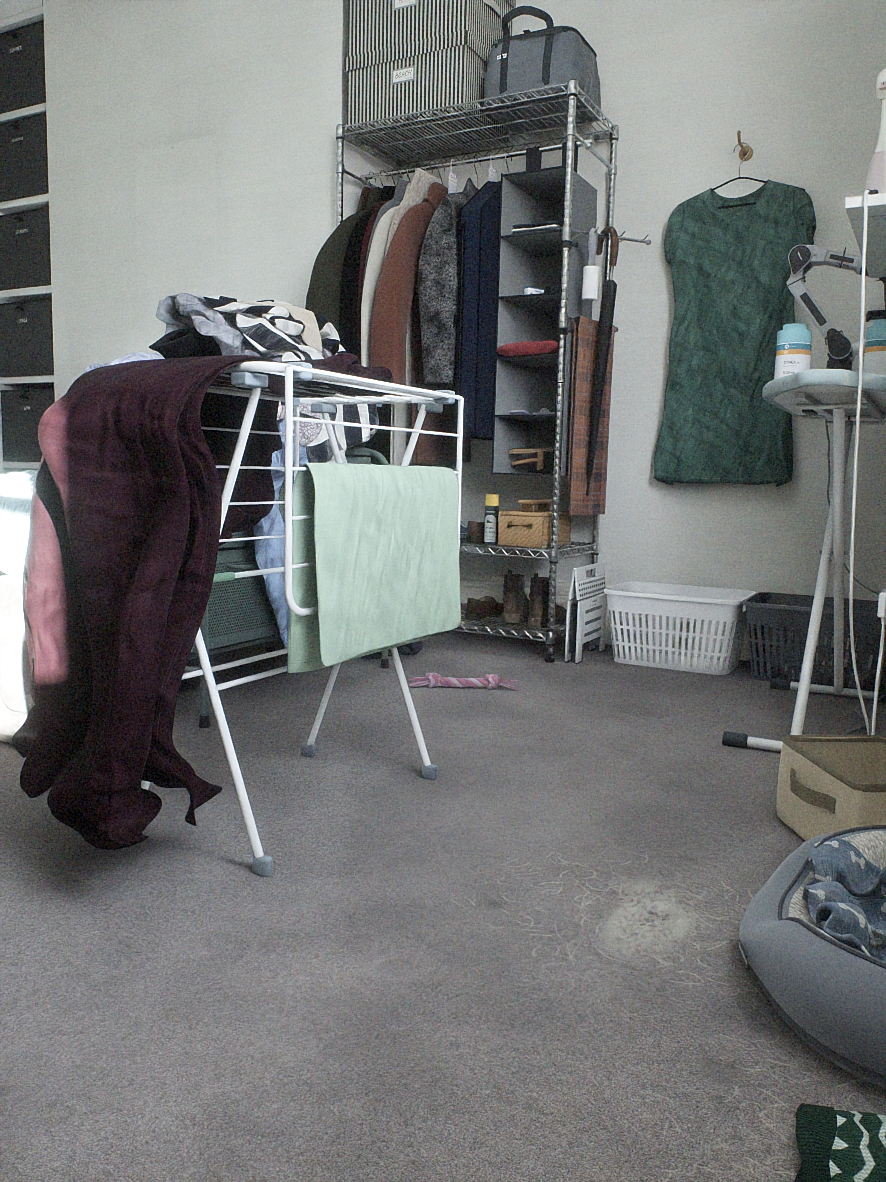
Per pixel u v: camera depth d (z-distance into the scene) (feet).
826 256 8.403
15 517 7.718
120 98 12.652
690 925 4.233
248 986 3.644
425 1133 2.859
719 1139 2.865
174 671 4.135
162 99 12.291
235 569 7.703
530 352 9.878
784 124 9.783
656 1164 2.754
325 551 4.487
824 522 9.991
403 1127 2.883
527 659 10.223
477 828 5.324
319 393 5.665
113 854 4.843
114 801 4.042
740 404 9.978
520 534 10.167
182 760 4.294
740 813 5.670
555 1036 3.370
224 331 8.348
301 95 11.222
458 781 6.126
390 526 5.018
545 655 10.475
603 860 4.925
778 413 9.812
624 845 5.132
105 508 4.140
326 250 10.334
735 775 6.396
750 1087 3.114
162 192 12.457
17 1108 2.923
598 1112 2.973
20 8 13.563
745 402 9.948
